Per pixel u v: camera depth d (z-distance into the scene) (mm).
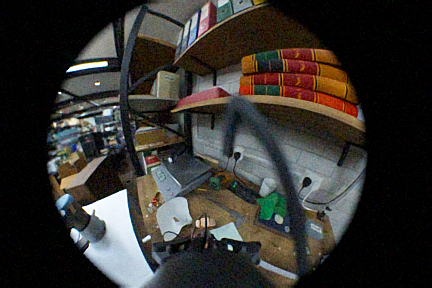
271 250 99
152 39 195
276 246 104
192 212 279
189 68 386
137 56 293
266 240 139
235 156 472
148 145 625
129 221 171
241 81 168
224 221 243
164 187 346
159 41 239
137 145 620
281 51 57
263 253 100
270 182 346
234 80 370
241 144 480
